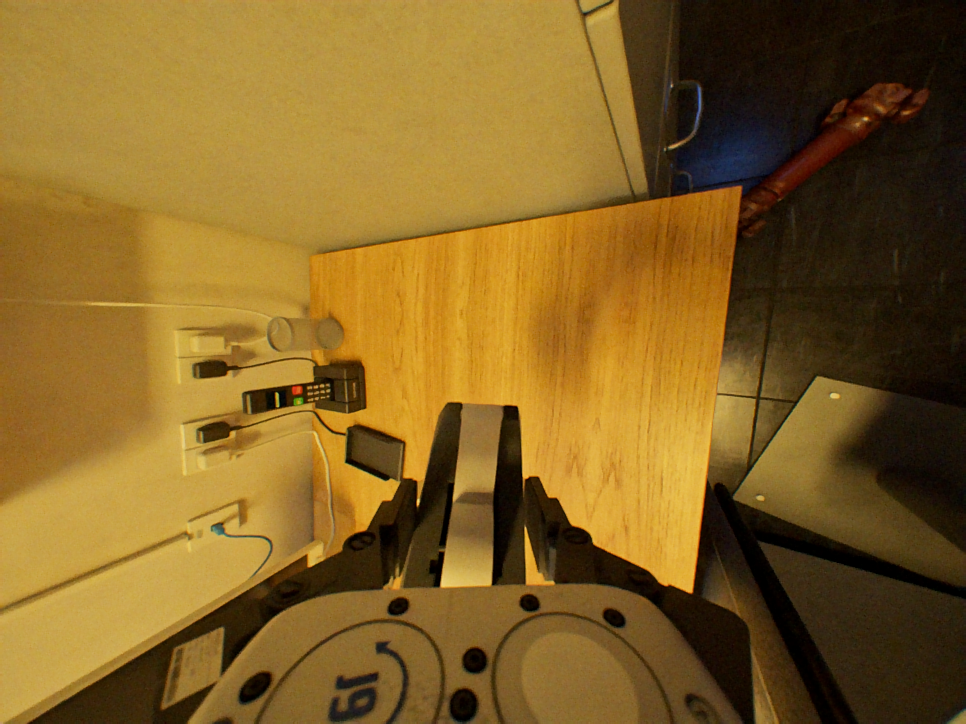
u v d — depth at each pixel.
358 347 0.579
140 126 0.247
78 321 0.405
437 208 0.403
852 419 0.775
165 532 0.497
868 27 0.728
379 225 0.478
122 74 0.194
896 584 0.703
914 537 0.737
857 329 0.770
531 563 0.426
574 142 0.253
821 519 0.817
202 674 0.070
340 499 0.642
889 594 0.675
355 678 0.058
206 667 0.071
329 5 0.149
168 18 0.157
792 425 0.832
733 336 0.894
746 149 0.852
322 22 0.158
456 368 0.468
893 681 0.505
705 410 0.314
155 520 0.485
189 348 0.494
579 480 0.384
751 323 0.872
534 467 0.414
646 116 0.272
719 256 0.299
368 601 0.077
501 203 0.382
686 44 0.902
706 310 0.307
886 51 0.717
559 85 0.194
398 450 0.530
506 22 0.155
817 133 0.781
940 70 0.681
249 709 0.054
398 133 0.247
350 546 0.106
